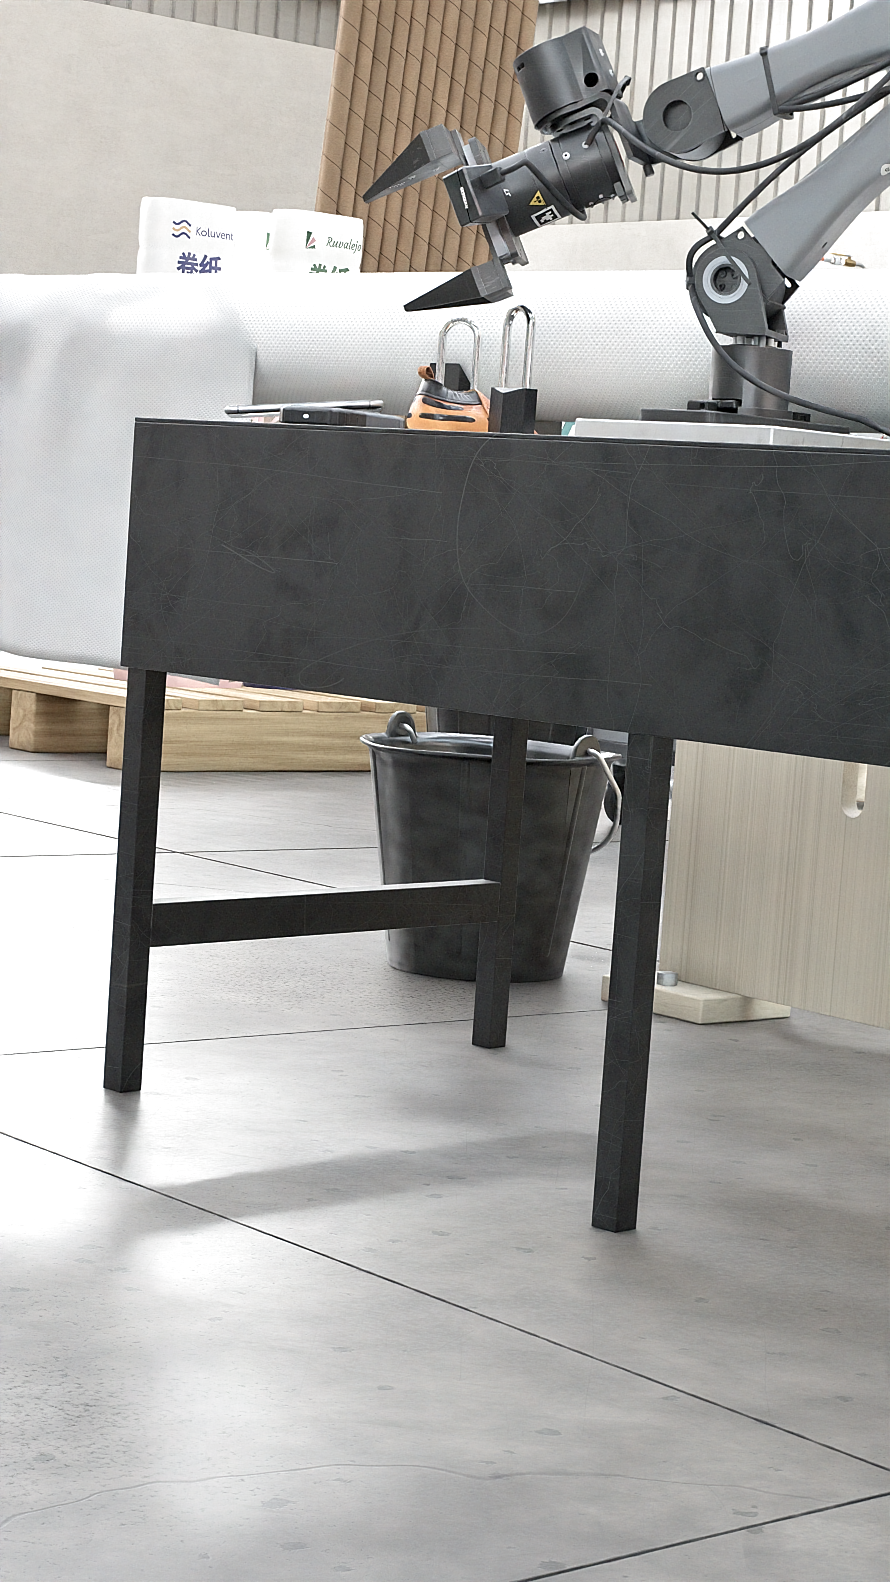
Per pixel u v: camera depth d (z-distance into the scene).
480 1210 2.307
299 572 2.482
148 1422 1.722
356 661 2.438
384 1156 2.476
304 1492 1.619
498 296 2.434
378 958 3.570
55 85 25.447
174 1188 2.309
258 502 2.515
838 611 2.103
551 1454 1.715
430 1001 3.281
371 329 2.870
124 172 25.994
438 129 2.397
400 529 2.400
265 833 4.836
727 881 3.299
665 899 3.374
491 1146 2.545
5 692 6.359
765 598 2.148
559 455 2.281
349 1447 1.702
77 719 6.062
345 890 2.849
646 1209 2.350
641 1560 1.550
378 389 2.892
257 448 2.515
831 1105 2.839
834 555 2.105
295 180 27.189
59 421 3.193
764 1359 1.945
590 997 3.387
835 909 3.178
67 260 25.723
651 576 2.220
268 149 26.955
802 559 2.124
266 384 2.999
